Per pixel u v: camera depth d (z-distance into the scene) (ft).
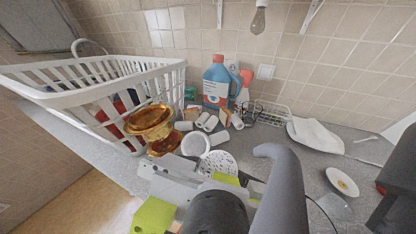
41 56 2.008
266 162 1.090
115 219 2.385
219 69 1.491
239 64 1.739
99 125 0.628
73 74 1.351
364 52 1.108
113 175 0.884
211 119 1.444
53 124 1.347
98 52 2.790
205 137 0.738
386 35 0.969
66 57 2.346
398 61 1.038
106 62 1.696
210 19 1.479
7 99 1.753
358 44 1.090
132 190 0.804
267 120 1.580
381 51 1.052
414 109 1.211
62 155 2.629
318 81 1.464
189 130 1.440
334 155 1.173
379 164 1.052
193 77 2.210
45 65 1.119
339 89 1.424
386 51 1.033
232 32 1.490
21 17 1.446
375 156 1.166
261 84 1.810
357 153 1.202
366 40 1.051
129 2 1.689
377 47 1.044
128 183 0.844
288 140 1.362
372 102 1.351
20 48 1.497
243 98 1.721
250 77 1.507
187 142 0.764
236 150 1.209
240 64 1.734
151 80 0.881
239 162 1.084
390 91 1.209
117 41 2.311
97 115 1.003
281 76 1.617
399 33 0.927
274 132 1.482
